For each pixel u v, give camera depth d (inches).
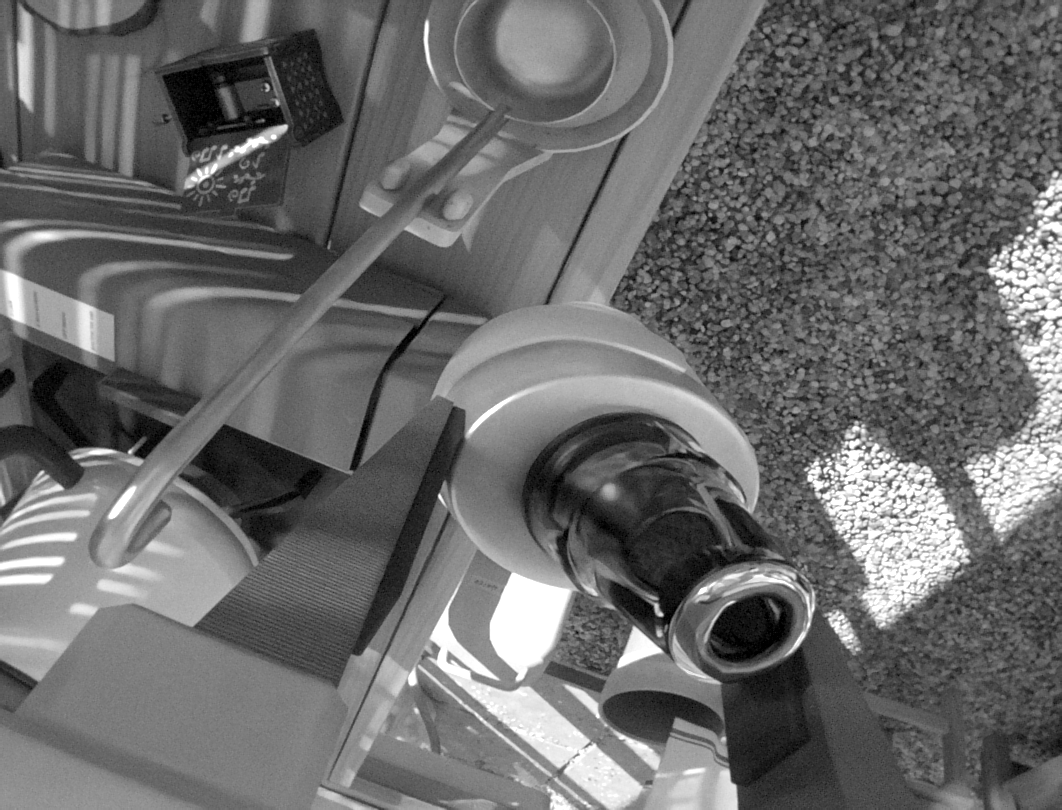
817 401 52.19
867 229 43.89
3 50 17.03
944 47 36.62
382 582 2.42
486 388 3.53
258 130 15.08
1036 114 37.19
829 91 39.60
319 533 2.40
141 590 17.17
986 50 35.96
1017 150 38.69
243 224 17.66
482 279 17.95
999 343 45.80
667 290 50.52
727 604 2.43
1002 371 47.18
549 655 60.75
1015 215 41.45
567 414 3.41
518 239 17.07
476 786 46.85
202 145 15.48
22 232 15.78
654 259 49.36
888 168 41.30
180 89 15.16
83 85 17.16
